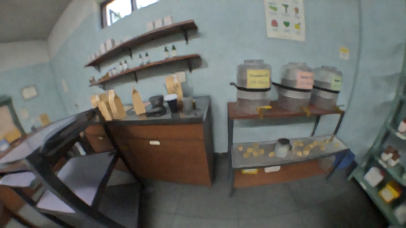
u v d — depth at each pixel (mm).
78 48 911
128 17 771
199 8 732
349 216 350
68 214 207
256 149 861
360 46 517
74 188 349
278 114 750
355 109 765
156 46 917
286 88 749
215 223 716
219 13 741
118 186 857
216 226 691
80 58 984
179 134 765
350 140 837
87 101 1324
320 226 434
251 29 774
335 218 417
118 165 1126
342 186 621
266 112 796
